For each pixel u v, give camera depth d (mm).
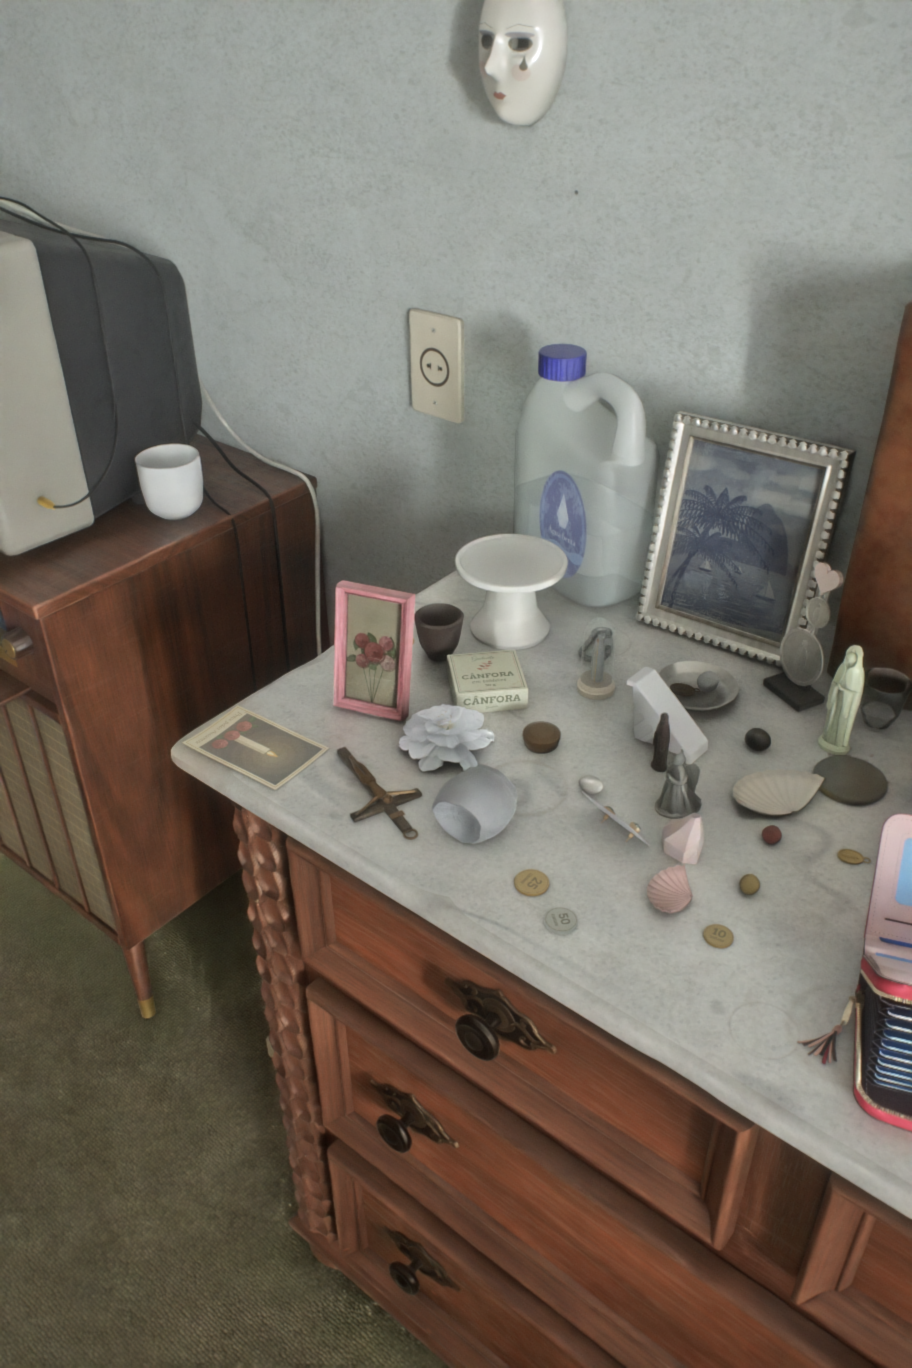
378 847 814
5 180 1649
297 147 1253
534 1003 777
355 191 1228
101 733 1345
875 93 853
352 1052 1056
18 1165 1482
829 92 874
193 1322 1313
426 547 1418
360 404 1377
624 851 807
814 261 941
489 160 1100
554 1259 981
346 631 932
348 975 961
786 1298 782
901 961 664
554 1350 1068
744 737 917
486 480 1298
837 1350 756
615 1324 948
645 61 956
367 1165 1149
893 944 698
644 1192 800
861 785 854
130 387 1318
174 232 1456
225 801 1572
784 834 820
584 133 1022
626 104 984
